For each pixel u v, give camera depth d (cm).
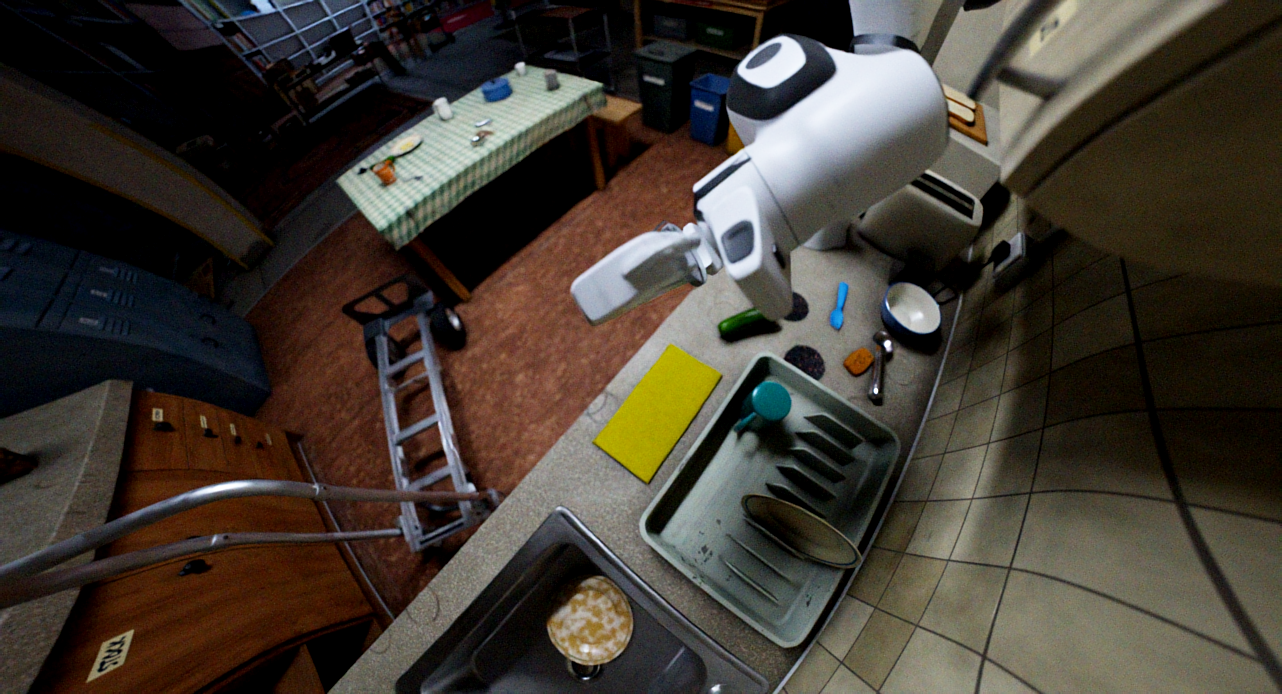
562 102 160.4
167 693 51.8
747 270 18.0
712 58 346.1
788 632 42.0
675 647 57.4
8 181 150.4
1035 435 30.0
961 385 53.4
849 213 19.7
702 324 73.4
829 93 17.2
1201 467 17.5
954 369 58.8
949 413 52.3
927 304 66.9
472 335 182.2
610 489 58.3
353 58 521.6
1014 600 20.8
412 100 360.1
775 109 19.6
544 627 60.3
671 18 317.6
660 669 55.4
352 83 387.3
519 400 162.0
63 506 58.7
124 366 103.2
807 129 17.6
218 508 78.2
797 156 18.3
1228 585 15.3
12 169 150.0
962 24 67.1
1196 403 19.0
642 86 243.0
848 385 64.3
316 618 78.9
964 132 63.7
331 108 410.3
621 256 19.6
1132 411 21.1
